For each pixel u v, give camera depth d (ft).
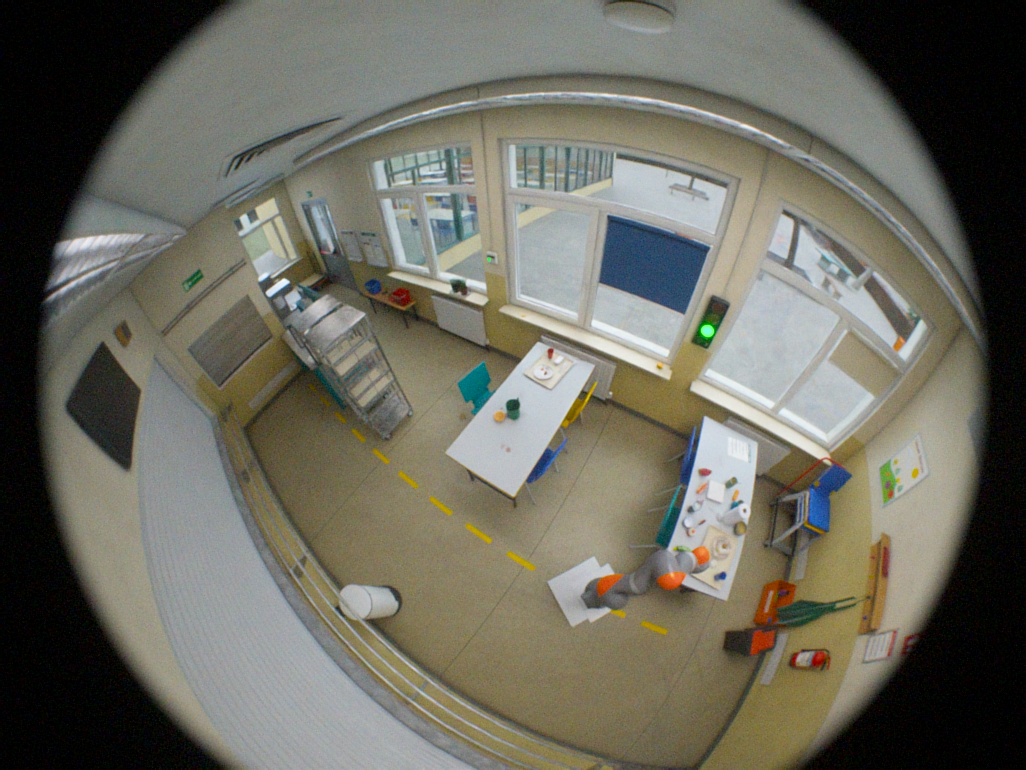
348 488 9.244
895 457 2.611
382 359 8.782
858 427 4.397
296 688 1.877
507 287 10.416
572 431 10.611
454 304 12.293
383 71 1.197
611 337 9.365
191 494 3.621
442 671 5.345
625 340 9.160
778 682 2.365
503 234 8.717
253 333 10.149
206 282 6.751
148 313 4.444
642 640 5.650
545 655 5.709
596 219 6.735
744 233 4.500
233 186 3.590
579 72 1.763
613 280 7.788
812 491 5.478
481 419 8.254
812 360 5.067
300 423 11.185
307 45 0.390
